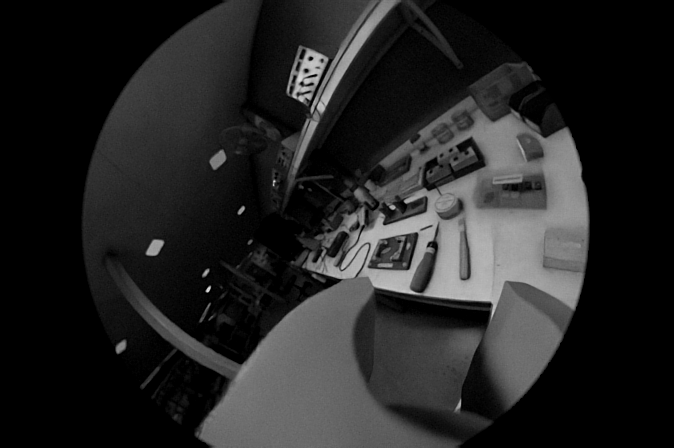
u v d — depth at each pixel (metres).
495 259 0.156
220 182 1.492
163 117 0.334
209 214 1.655
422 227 0.382
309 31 0.329
